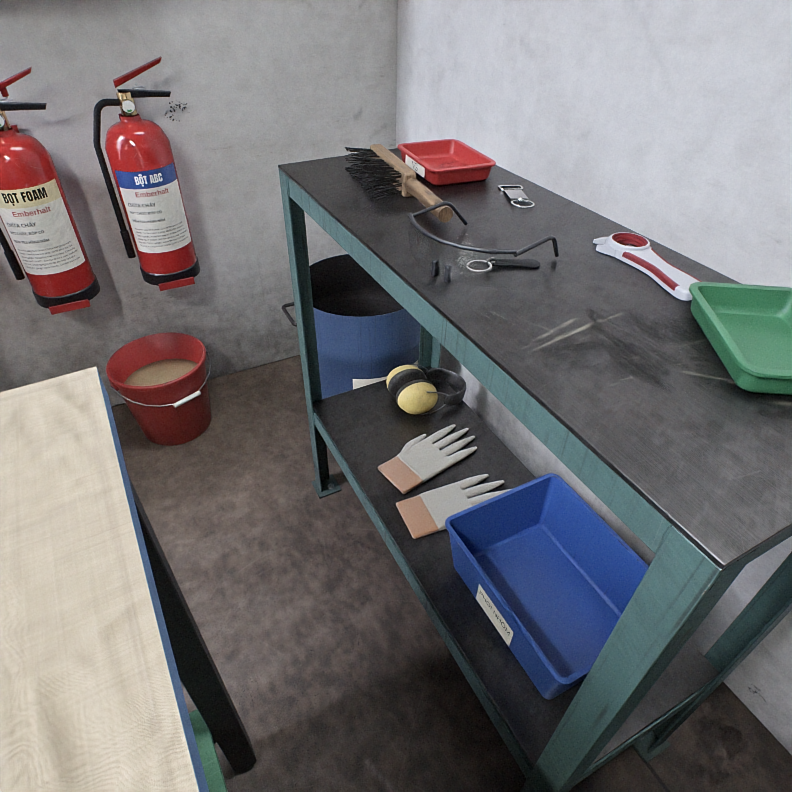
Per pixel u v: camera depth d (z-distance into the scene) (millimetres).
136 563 311
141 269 1421
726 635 791
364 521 1399
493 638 859
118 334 1608
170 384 1436
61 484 356
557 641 851
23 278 1297
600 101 958
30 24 1125
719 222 829
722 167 800
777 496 380
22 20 1115
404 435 1215
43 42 1152
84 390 431
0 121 1097
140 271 1532
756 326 543
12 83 1167
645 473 397
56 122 1244
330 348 1456
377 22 1438
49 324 1499
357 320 1379
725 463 405
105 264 1477
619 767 976
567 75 1006
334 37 1411
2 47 1125
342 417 1260
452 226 744
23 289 1417
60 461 372
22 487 354
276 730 1021
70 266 1288
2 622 282
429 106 1439
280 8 1318
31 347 1512
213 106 1376
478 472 1131
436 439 1191
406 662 1123
